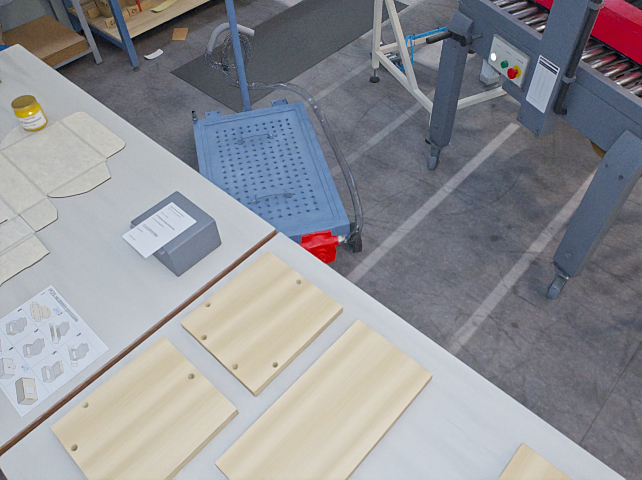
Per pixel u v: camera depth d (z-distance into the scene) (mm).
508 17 1726
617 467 1556
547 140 2510
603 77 1489
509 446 759
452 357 853
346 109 2729
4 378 859
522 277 2007
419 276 2029
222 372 852
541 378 1743
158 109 2793
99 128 1274
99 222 1077
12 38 2974
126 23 3043
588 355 1790
